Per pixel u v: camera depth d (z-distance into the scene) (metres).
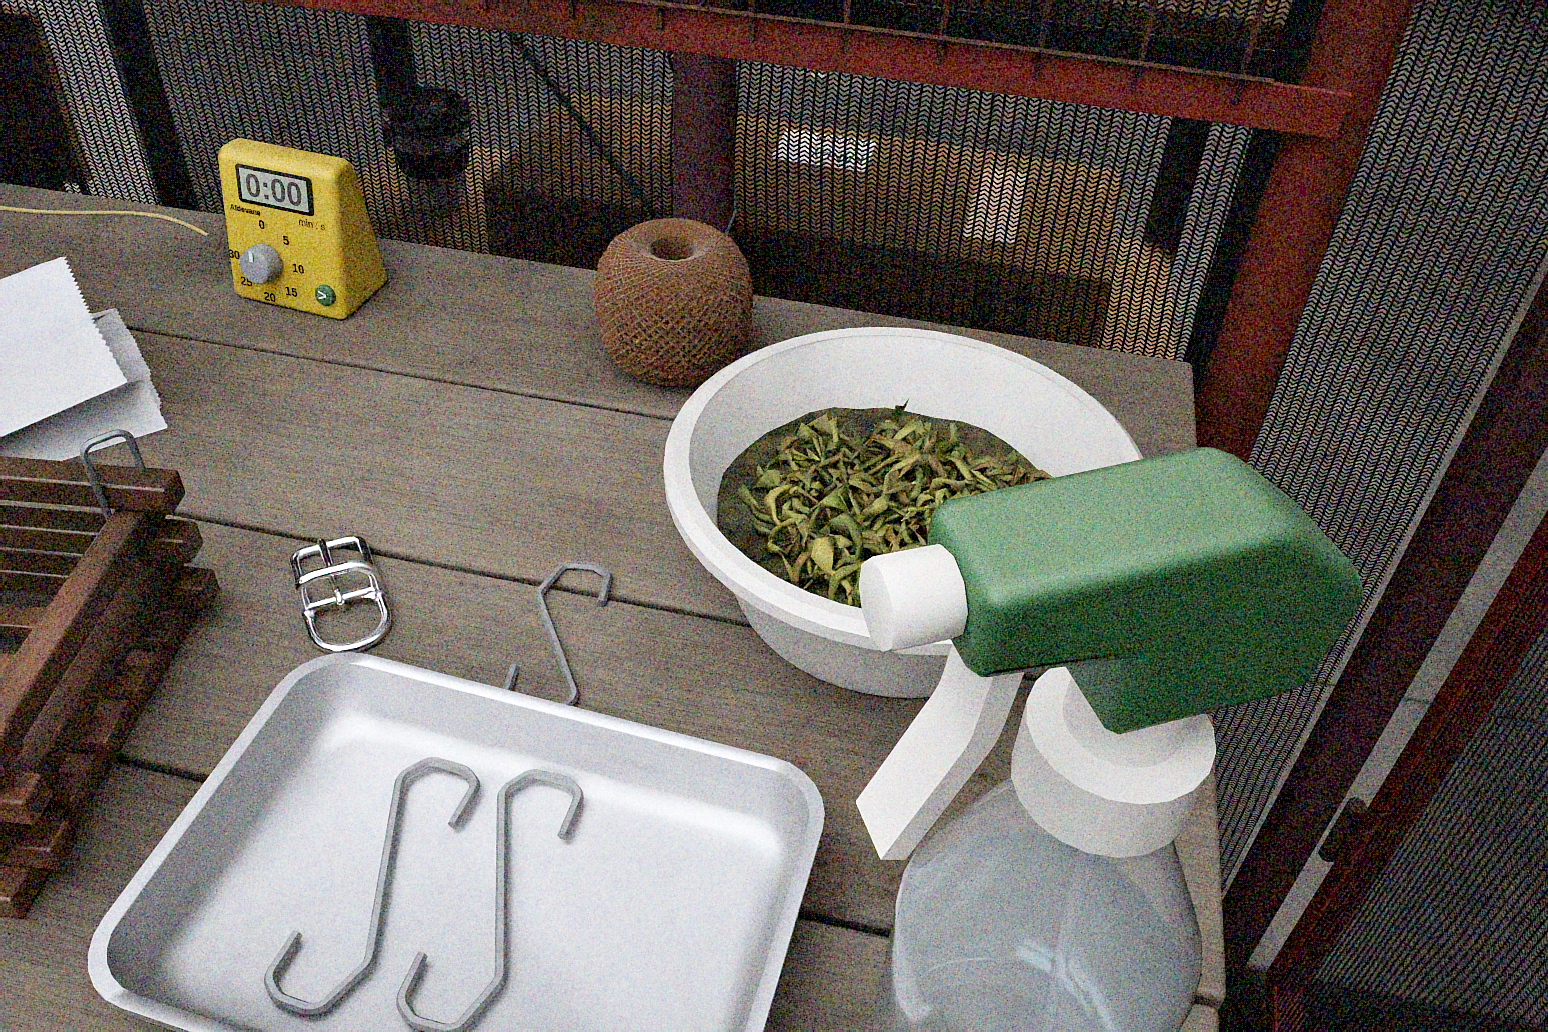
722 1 0.781
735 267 0.627
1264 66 0.777
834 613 0.440
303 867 0.432
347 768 0.465
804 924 0.427
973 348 0.571
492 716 0.461
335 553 0.553
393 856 0.437
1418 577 0.944
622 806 0.457
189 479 0.586
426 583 0.542
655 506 0.586
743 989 0.403
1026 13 0.859
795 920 0.395
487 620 0.527
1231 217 0.845
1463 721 0.947
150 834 0.442
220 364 0.657
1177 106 0.631
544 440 0.619
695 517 0.475
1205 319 0.899
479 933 0.417
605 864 0.439
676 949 0.416
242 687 0.494
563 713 0.453
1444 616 0.962
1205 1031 0.403
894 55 0.646
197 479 0.587
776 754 0.481
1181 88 0.624
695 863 0.441
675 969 0.410
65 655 0.426
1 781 0.394
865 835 0.455
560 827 0.445
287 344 0.673
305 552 0.548
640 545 0.565
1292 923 1.393
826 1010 0.404
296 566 0.540
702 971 0.410
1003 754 0.485
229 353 0.664
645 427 0.631
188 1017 0.362
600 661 0.512
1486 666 0.926
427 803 0.455
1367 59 0.602
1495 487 0.878
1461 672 0.963
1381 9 0.586
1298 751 1.579
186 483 0.584
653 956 0.413
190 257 0.736
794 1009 0.404
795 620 0.444
